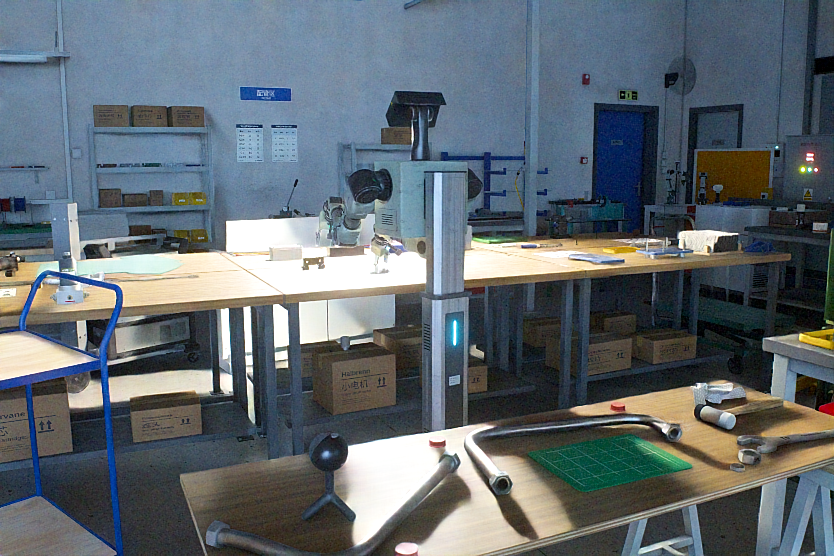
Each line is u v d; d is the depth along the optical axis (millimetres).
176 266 3717
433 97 2642
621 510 1377
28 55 6703
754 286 6771
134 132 7594
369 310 5424
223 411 3508
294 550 1179
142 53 7564
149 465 3331
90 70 7378
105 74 7444
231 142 8083
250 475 1544
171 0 7606
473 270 3572
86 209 7555
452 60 9061
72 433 3207
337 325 5292
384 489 1477
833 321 3309
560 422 1778
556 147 9888
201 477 1532
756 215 6633
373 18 8559
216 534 1227
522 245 4455
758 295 6533
